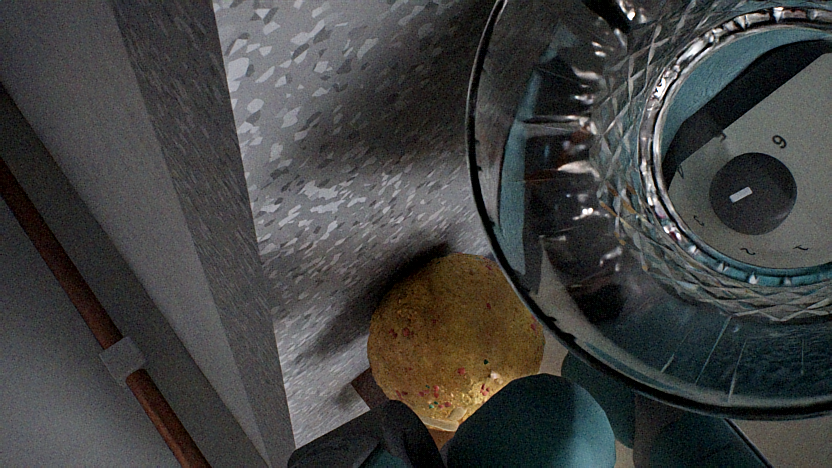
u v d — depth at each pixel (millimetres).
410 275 250
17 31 336
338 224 188
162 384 645
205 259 250
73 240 680
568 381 169
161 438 630
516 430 159
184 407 640
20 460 617
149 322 661
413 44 146
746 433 287
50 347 648
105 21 170
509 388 166
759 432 284
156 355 652
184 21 121
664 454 203
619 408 220
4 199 665
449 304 236
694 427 202
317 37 125
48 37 263
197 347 520
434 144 188
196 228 229
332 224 186
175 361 652
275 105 133
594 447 160
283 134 141
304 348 246
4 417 627
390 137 170
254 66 121
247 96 126
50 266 647
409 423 173
